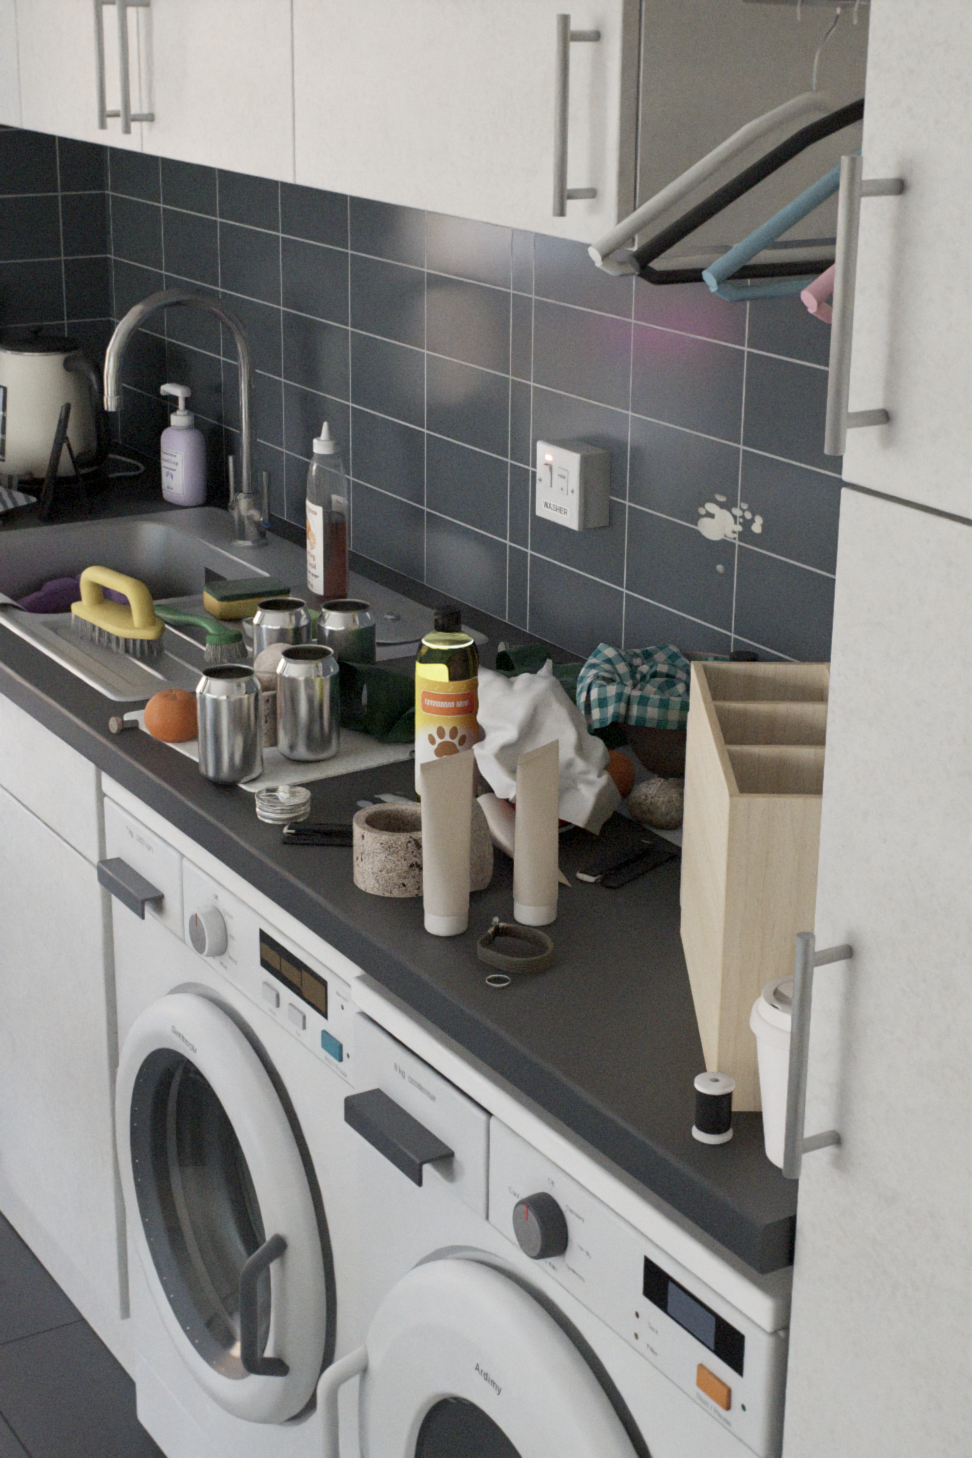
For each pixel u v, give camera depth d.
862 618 1.438
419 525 3.129
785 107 1.913
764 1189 1.637
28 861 2.897
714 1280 1.681
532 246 2.781
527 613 2.926
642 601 2.701
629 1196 1.765
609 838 2.269
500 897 2.128
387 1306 2.091
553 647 2.875
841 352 1.354
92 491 3.616
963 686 1.368
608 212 2.061
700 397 2.542
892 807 1.442
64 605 3.381
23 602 3.352
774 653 2.501
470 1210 2.007
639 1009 1.909
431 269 2.994
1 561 3.359
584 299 2.705
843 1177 1.547
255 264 3.429
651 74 2.028
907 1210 1.494
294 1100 2.333
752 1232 1.603
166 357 3.761
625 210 2.056
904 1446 1.536
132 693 2.675
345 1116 2.096
